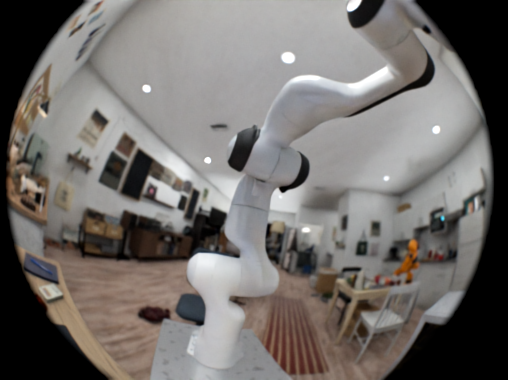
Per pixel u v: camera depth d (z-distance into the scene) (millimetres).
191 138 2883
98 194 1712
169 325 335
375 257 2583
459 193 611
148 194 2857
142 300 1107
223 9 680
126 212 2205
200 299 1048
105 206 1857
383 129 1454
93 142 1509
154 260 2706
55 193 845
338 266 3026
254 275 325
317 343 857
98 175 1697
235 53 1146
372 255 2597
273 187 391
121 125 2003
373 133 1602
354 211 3195
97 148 1611
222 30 900
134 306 910
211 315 274
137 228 2372
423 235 1614
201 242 4540
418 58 56
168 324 339
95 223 1501
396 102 1005
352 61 882
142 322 731
